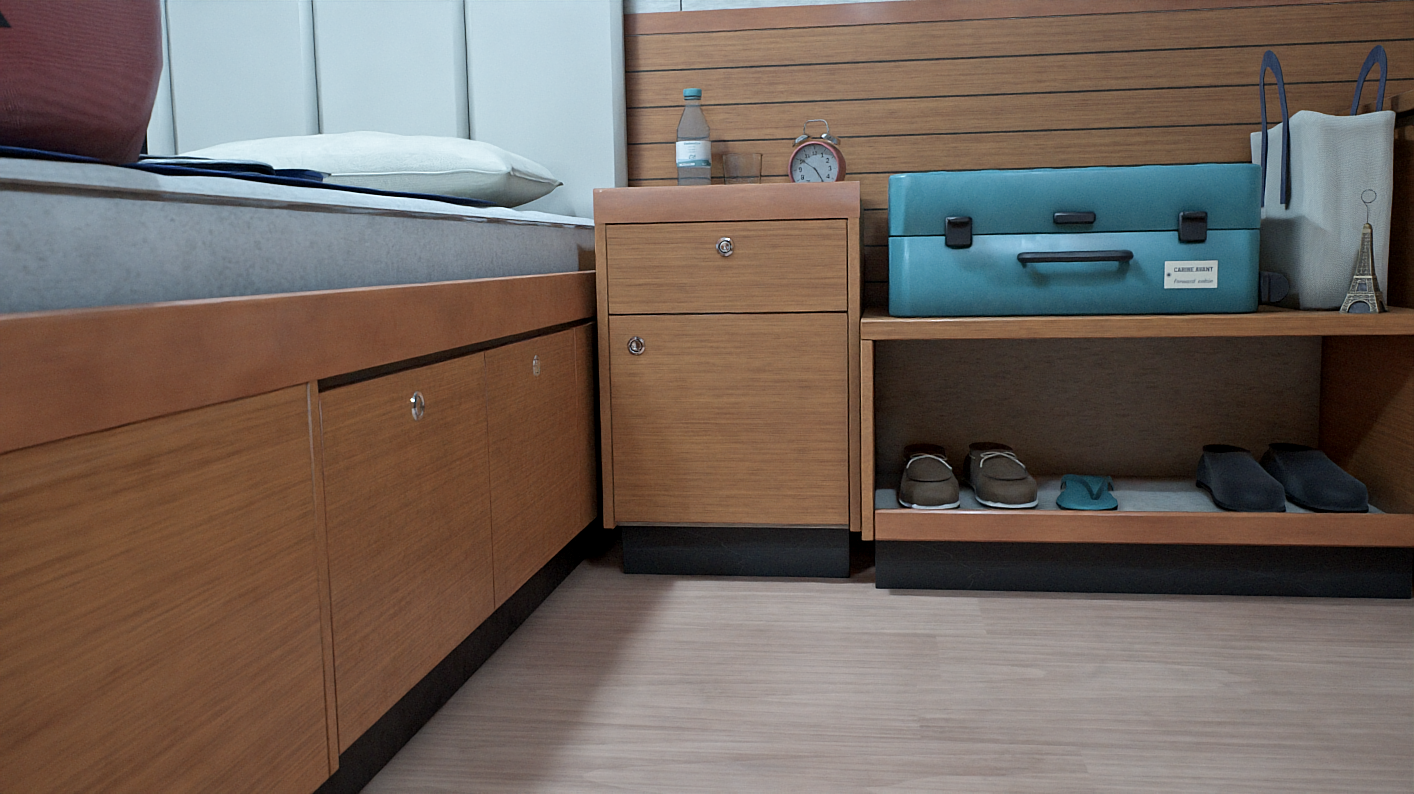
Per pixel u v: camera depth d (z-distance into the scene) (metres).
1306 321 1.754
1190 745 1.310
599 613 1.832
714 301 1.930
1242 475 1.966
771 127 2.300
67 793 0.718
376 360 1.153
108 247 0.819
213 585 0.874
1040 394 2.278
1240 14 2.164
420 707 1.395
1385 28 2.134
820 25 2.265
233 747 0.901
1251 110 2.179
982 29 2.227
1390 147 1.806
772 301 1.917
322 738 1.043
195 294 0.918
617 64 2.279
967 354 2.288
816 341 1.914
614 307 1.953
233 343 0.900
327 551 1.055
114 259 0.825
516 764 1.294
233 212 0.977
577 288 1.910
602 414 1.976
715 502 1.967
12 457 0.674
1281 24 2.156
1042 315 1.854
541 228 1.856
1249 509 1.907
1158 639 1.662
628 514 1.989
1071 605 1.826
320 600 1.041
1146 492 2.113
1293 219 1.905
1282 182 1.936
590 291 1.995
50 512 0.704
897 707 1.434
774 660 1.606
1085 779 1.231
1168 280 1.820
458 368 1.378
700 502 1.970
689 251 1.926
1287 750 1.292
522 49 2.291
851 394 1.916
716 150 2.319
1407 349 1.842
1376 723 1.360
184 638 0.838
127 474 0.776
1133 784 1.218
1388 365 1.911
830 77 2.274
